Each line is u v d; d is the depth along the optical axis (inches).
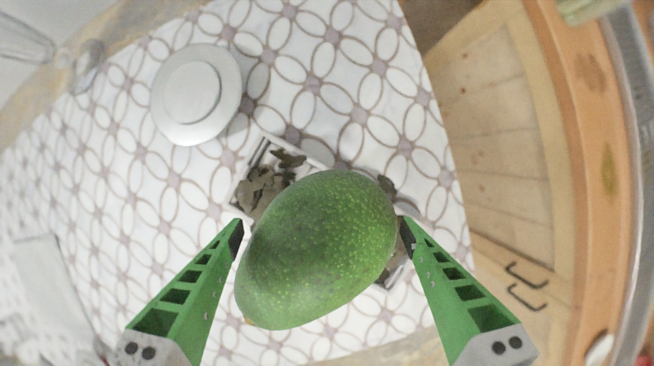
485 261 27.24
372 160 9.43
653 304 11.59
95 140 8.87
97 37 8.35
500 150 19.99
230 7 8.61
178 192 9.27
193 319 2.63
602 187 10.81
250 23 8.73
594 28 9.80
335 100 9.17
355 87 9.15
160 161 9.12
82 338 9.74
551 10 9.65
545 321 17.03
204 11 8.57
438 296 3.22
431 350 10.44
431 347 10.42
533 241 18.04
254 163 8.22
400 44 9.03
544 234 16.44
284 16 8.76
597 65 10.03
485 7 14.48
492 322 2.65
